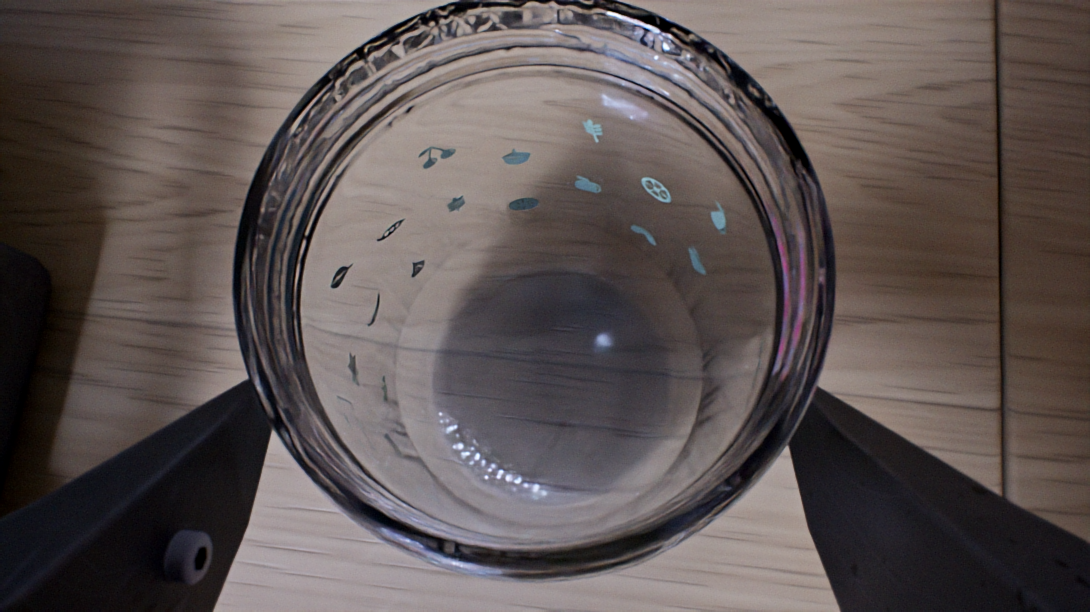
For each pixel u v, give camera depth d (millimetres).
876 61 242
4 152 245
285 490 219
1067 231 228
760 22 246
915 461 99
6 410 211
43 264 236
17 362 213
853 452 104
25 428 225
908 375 220
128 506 89
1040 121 236
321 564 214
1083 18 243
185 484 100
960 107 238
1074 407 217
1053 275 225
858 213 231
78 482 93
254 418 120
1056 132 235
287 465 220
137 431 224
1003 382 221
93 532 83
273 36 250
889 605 98
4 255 207
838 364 222
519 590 211
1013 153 234
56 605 79
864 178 234
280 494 219
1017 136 235
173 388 226
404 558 214
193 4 254
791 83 241
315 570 214
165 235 237
